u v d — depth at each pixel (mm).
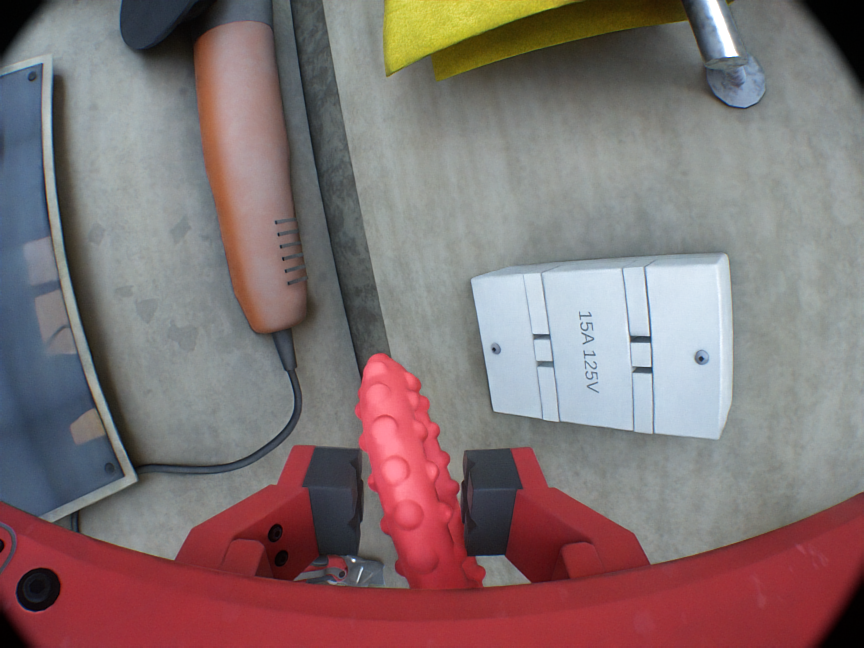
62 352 209
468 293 273
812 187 121
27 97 169
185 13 197
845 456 129
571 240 215
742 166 142
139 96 249
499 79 212
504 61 206
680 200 169
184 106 276
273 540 72
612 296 172
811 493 145
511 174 227
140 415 267
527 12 119
